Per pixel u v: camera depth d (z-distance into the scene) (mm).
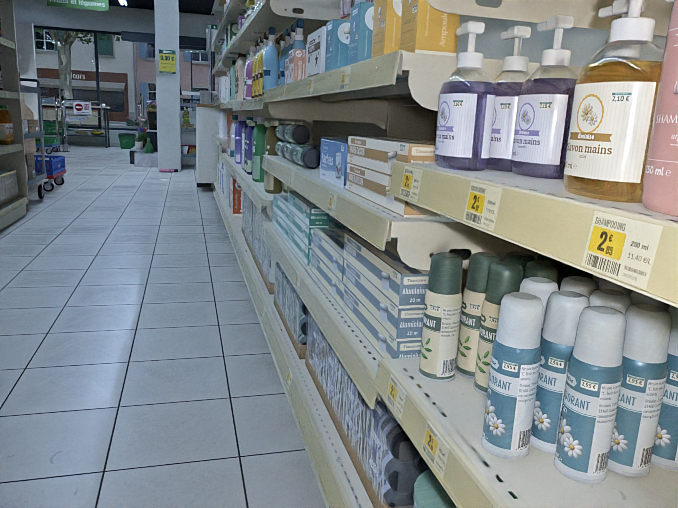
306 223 1469
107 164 8493
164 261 3105
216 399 1624
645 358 541
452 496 582
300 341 1623
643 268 338
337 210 1025
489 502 523
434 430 638
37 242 3399
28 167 4656
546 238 430
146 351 1927
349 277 1098
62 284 2613
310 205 1457
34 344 1939
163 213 4585
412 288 841
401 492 936
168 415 1526
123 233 3764
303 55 1635
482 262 735
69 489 1210
